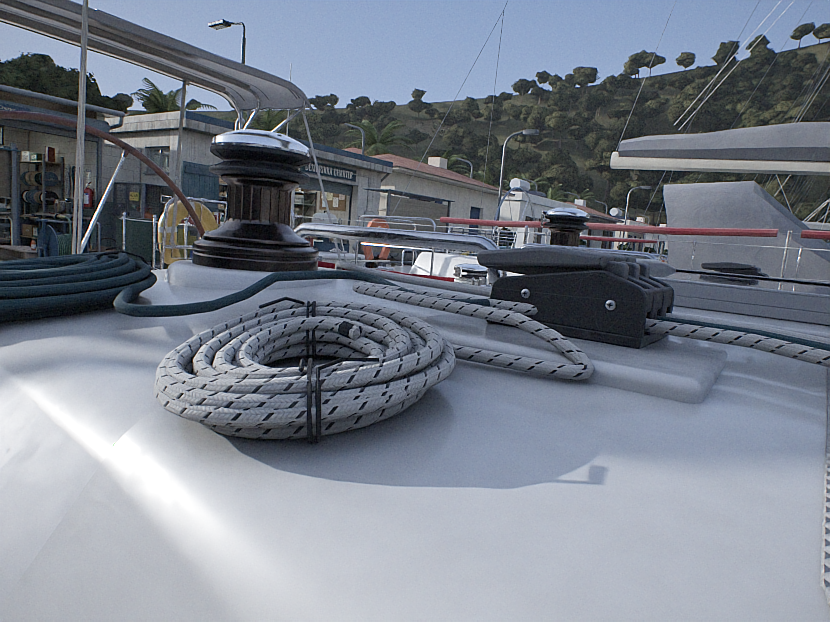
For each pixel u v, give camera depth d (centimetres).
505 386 35.4
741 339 39.1
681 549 19.9
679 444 27.7
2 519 31.1
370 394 27.3
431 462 25.9
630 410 31.8
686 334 41.1
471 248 72.1
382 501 22.7
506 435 28.6
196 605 21.7
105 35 306.4
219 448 27.4
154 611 22.6
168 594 22.7
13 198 742.6
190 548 23.3
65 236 613.3
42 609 26.5
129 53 342.7
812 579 18.4
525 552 19.7
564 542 20.2
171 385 27.7
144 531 25.3
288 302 59.3
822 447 27.5
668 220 499.8
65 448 32.3
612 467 25.5
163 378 28.6
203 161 1120.9
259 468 25.5
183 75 373.1
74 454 31.6
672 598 17.5
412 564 19.2
